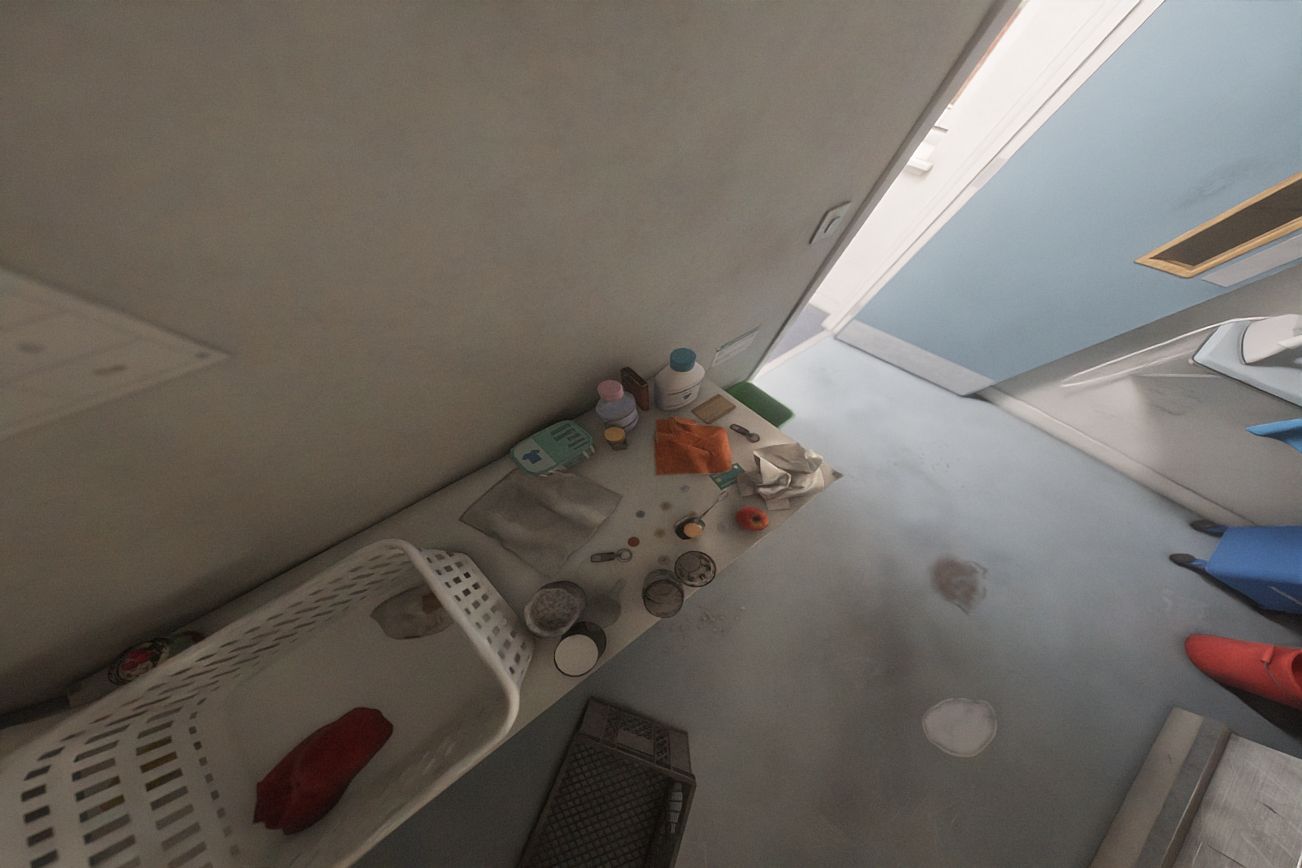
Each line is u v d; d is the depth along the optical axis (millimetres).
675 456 764
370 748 491
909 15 388
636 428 805
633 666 1243
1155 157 890
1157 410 1391
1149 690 1225
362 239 268
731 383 1551
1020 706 1198
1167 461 1497
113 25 149
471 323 401
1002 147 1066
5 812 366
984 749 1139
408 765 475
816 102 418
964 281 1397
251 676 556
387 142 230
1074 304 1240
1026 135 1018
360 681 556
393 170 244
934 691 1216
